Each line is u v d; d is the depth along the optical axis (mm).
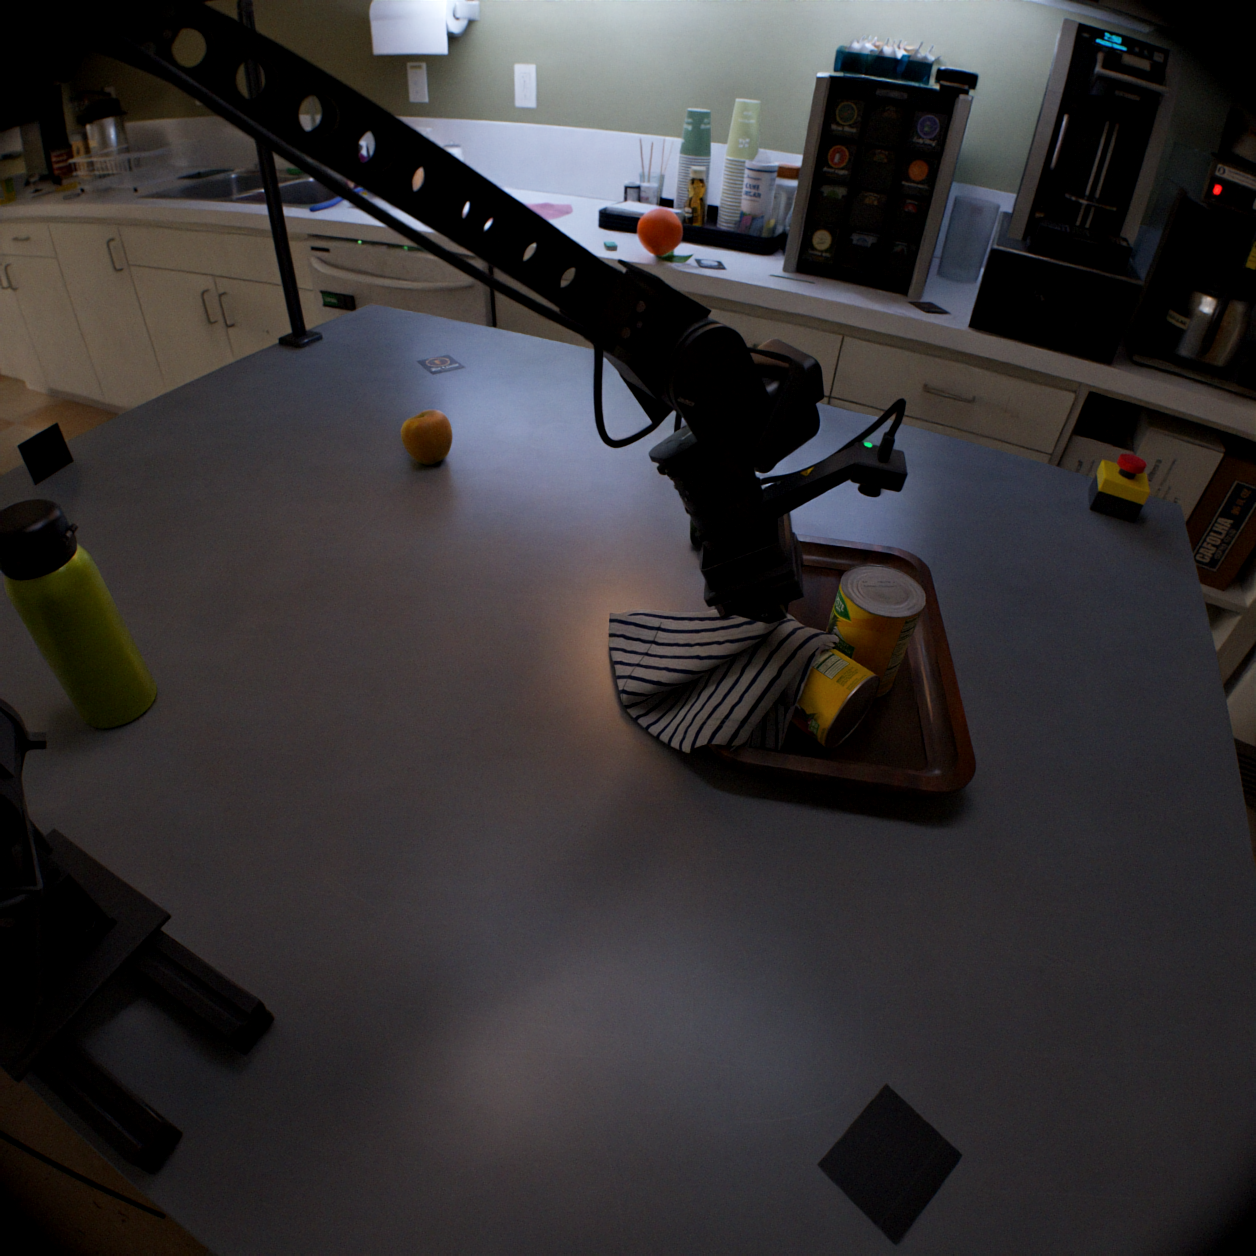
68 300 2465
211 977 444
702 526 534
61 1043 401
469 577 816
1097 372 1294
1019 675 746
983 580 869
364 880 537
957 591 849
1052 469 1108
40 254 2375
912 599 635
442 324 1421
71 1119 394
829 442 1118
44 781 578
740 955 512
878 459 487
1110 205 1146
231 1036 419
